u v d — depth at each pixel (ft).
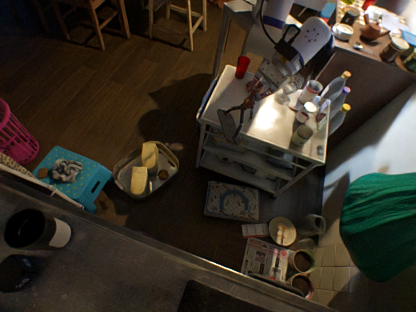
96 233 1.821
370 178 2.714
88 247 1.765
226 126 2.651
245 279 1.774
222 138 3.671
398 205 2.086
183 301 1.650
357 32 3.621
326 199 4.793
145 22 7.568
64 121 5.357
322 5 3.577
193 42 7.339
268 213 4.860
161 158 5.177
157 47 7.016
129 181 4.827
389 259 2.114
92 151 5.070
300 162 5.584
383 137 3.695
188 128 5.676
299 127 3.178
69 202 2.760
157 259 1.784
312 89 3.643
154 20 7.681
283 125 3.451
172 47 7.098
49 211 1.857
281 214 4.884
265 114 3.514
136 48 6.885
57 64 6.206
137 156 5.109
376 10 3.905
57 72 6.066
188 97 6.167
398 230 2.037
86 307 1.579
